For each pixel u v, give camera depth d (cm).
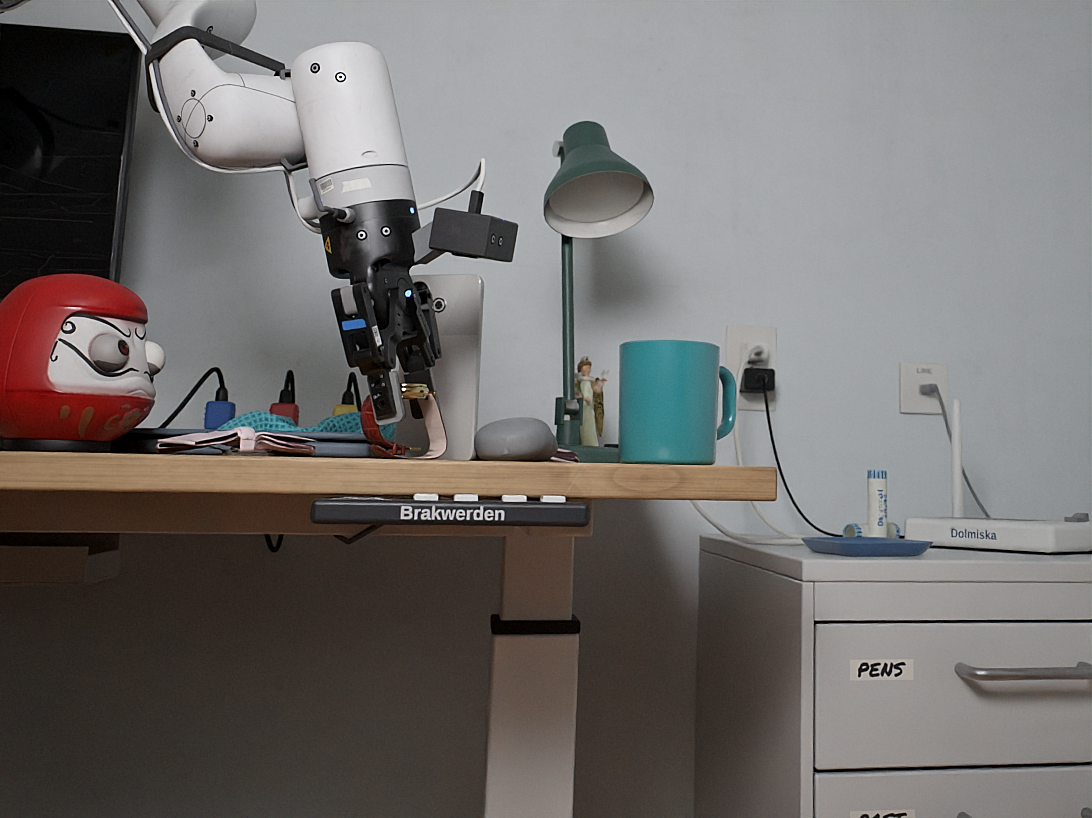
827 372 169.6
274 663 150.1
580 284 164.9
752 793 125.8
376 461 84.9
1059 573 116.5
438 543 156.0
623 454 97.4
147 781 145.3
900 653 112.6
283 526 110.2
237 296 156.2
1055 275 178.6
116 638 147.1
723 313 168.1
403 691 152.4
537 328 162.9
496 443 99.1
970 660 113.7
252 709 148.7
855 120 176.5
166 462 82.3
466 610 155.4
